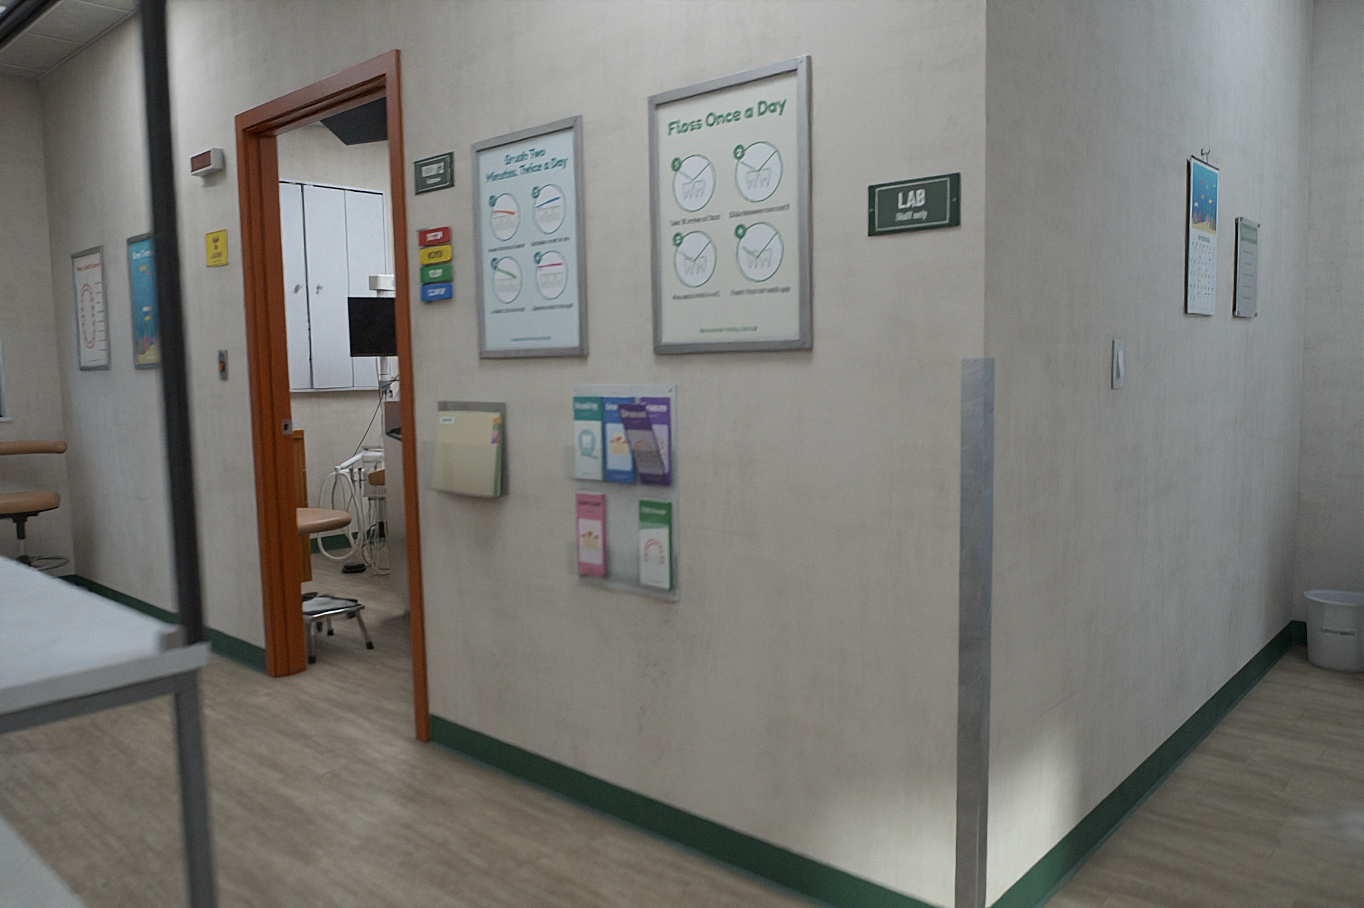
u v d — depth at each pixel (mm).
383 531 6061
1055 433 2160
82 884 2380
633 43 2410
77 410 5349
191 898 1400
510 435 2857
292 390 6474
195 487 1353
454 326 2992
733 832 2409
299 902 2294
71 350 5334
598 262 2556
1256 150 3336
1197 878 2319
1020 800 2128
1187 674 3032
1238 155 3167
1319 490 4065
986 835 2006
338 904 2284
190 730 1374
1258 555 3649
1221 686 3350
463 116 2878
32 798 2871
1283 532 3953
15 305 5330
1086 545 2334
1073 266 2188
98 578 5352
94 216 4938
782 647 2265
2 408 5369
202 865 1395
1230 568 3351
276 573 3961
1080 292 2226
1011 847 2107
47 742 3312
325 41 3347
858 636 2125
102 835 2636
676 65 2326
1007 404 1972
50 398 5480
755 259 2216
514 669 2939
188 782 1375
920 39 1912
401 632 4649
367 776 3007
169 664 1339
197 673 1378
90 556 5410
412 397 3161
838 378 2103
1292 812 2639
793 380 2181
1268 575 3793
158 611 4792
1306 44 3850
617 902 2277
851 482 2104
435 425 3102
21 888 1923
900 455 2020
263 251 3852
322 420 6693
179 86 4148
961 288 1901
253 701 3706
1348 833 2513
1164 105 2598
